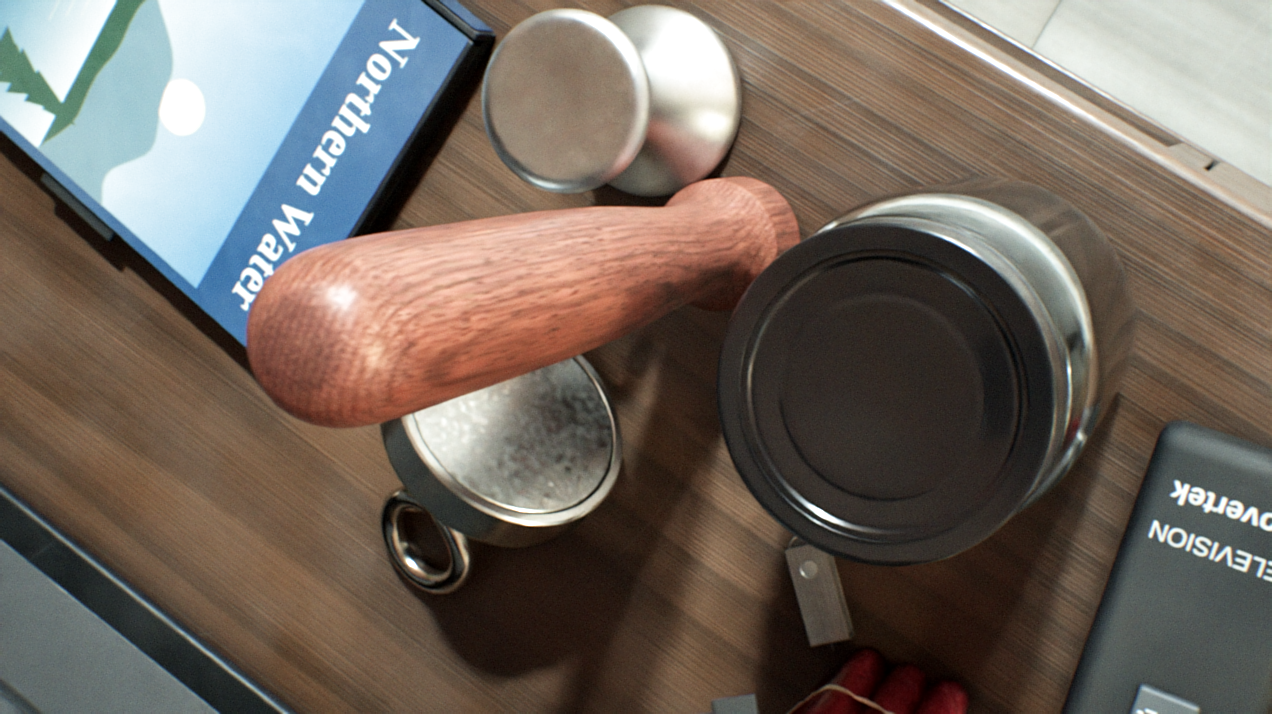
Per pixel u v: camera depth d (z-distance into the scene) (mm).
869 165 497
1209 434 458
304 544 586
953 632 506
